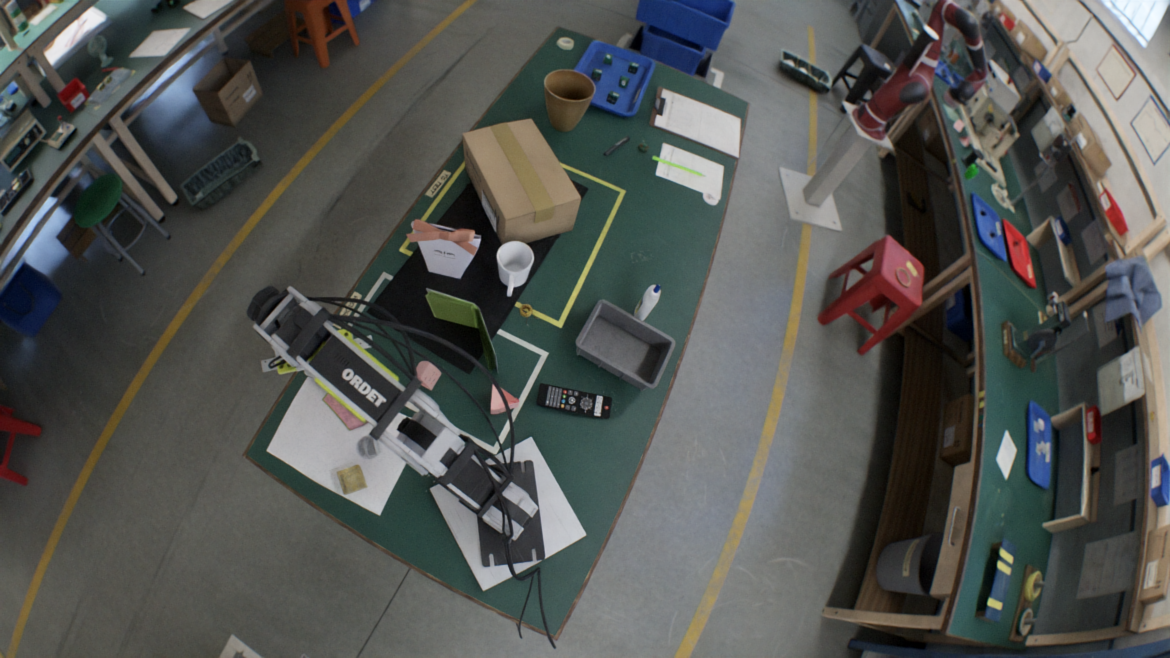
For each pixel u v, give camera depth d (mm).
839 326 1921
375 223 2143
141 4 1987
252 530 1559
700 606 1436
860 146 1764
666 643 1382
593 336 1100
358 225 2139
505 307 1129
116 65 1693
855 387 1787
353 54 2725
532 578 852
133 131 2518
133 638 1305
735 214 2187
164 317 1937
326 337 611
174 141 2442
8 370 1787
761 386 1805
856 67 2954
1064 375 950
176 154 2391
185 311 1950
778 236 2137
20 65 1352
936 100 1708
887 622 992
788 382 1809
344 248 2086
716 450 1697
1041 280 1200
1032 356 935
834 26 3256
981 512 829
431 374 1025
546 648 1396
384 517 926
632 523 1589
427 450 579
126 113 2603
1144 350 424
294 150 2357
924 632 1139
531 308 1116
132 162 2388
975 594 717
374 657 1374
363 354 599
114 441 1674
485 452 684
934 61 1280
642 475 1665
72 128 1470
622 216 1250
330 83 2598
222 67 2392
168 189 2112
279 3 3109
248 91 2431
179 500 1588
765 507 1586
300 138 2396
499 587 865
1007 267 1221
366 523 919
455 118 2439
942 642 1000
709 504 1606
